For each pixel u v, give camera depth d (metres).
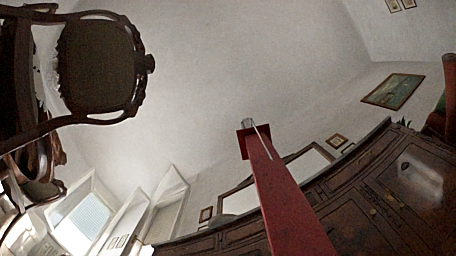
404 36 1.422
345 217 0.513
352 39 2.524
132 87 0.701
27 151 0.652
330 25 2.477
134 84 0.711
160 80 2.798
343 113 1.985
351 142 1.458
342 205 0.576
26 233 0.627
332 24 2.468
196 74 2.779
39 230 0.931
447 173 0.224
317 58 2.674
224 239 0.814
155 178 3.356
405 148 0.509
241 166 2.545
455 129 0.326
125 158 3.235
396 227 0.304
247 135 0.787
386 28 1.721
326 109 2.399
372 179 0.559
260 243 0.669
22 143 0.207
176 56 2.687
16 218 0.333
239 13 2.481
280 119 2.989
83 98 0.446
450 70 0.272
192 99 2.897
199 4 2.427
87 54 0.433
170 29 2.548
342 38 2.535
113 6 2.332
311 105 2.856
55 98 2.826
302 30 2.539
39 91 0.511
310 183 0.819
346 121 1.801
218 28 2.560
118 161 3.262
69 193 1.996
